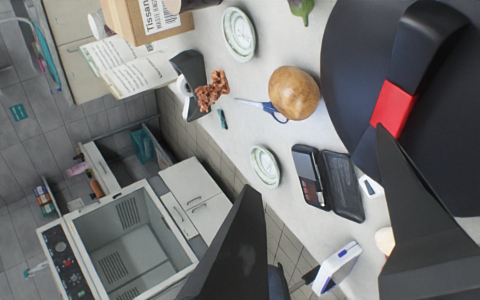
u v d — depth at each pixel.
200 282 0.153
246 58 0.687
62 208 3.892
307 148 0.655
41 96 3.312
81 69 2.689
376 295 0.684
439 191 0.417
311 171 0.663
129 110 3.994
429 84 0.364
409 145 0.416
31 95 3.250
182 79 0.890
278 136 0.742
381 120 0.406
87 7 2.423
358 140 0.489
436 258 0.078
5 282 3.362
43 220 3.790
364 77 0.431
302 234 0.824
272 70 0.670
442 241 0.086
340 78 0.470
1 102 3.127
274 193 0.855
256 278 0.170
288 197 0.809
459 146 0.368
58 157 3.862
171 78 0.970
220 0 0.669
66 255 2.872
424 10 0.327
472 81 0.332
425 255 0.082
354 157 0.463
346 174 0.614
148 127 4.316
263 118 0.762
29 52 2.975
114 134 4.094
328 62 0.484
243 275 0.165
